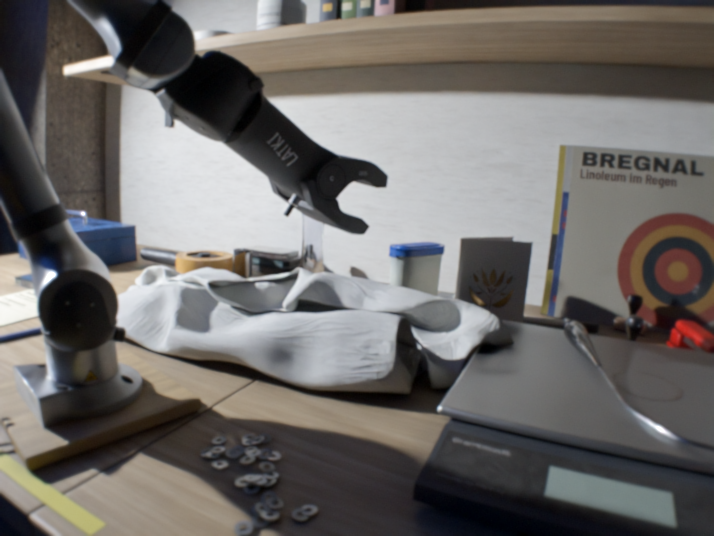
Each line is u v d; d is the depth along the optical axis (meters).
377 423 0.416
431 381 0.484
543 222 0.820
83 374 0.375
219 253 0.928
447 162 0.883
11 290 0.756
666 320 0.681
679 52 0.591
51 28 1.087
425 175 0.906
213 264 0.856
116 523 0.265
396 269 0.679
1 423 0.349
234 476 0.327
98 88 1.256
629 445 0.301
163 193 1.227
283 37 0.727
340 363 0.460
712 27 0.476
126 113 1.254
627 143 0.734
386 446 0.378
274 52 0.823
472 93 0.841
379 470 0.345
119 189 1.308
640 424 0.329
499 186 0.846
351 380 0.450
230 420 0.407
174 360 0.528
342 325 0.474
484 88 0.829
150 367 0.474
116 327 0.407
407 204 0.931
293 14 0.848
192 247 1.206
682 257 0.678
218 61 0.396
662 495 0.263
